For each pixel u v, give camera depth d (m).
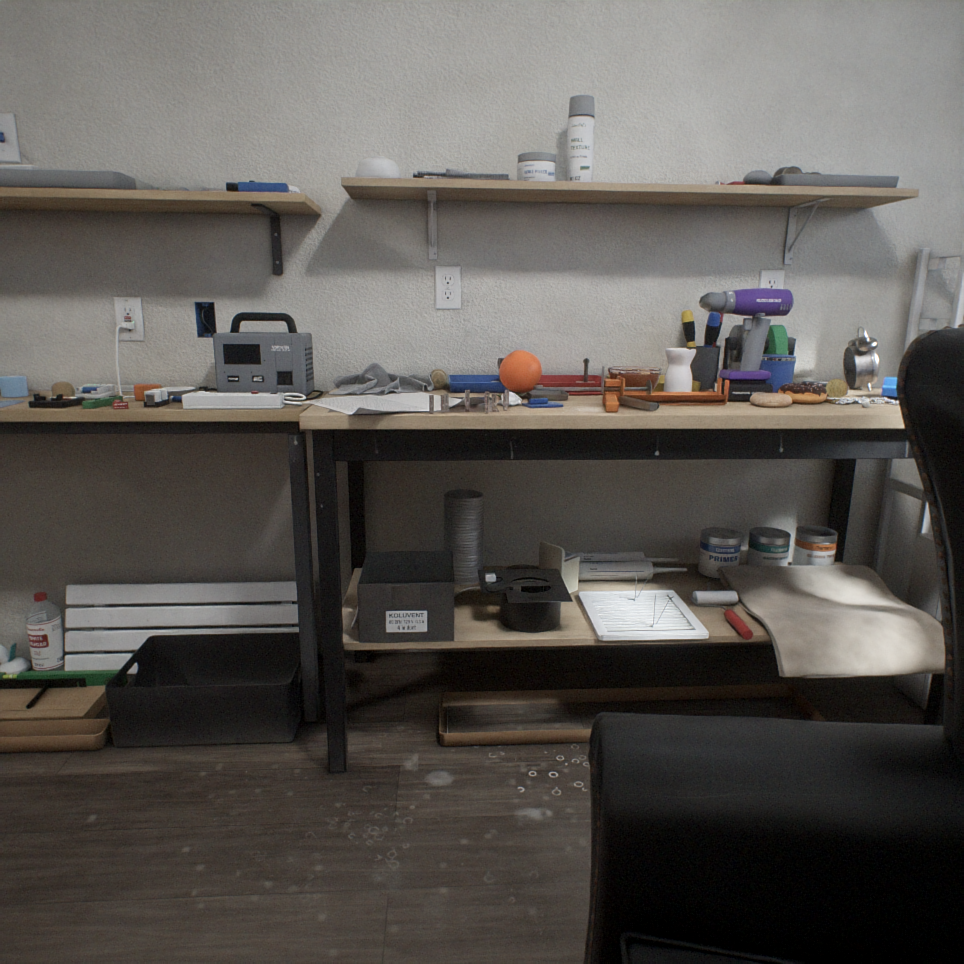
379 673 2.050
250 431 1.631
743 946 0.636
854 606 1.762
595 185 1.687
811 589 1.841
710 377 1.911
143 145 1.801
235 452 2.000
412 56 1.791
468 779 1.592
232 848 1.383
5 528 2.010
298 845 1.392
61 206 1.741
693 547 2.153
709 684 2.006
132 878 1.308
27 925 1.207
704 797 0.613
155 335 1.912
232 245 1.870
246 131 1.808
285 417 1.608
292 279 1.900
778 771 0.621
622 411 1.479
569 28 1.798
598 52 1.815
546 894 1.281
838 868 0.603
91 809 1.487
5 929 1.199
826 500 2.143
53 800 1.513
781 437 1.497
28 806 1.494
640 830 0.614
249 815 1.473
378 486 2.048
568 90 1.832
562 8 1.786
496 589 1.655
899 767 0.621
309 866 1.340
